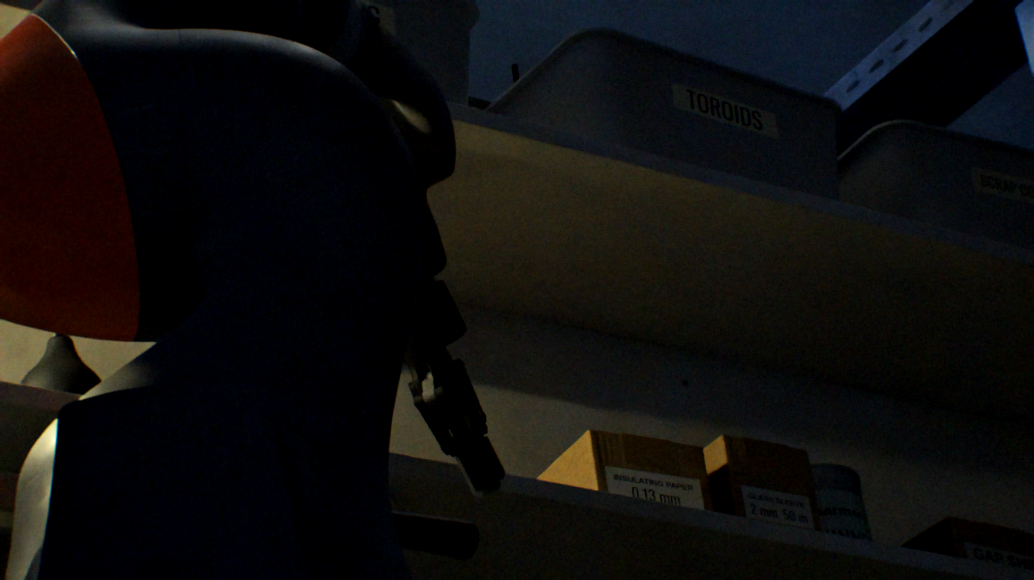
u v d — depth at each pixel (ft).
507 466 8.272
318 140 4.426
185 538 3.761
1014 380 9.330
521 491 7.222
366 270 4.354
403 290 4.440
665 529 7.474
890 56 11.730
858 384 9.250
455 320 6.906
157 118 4.383
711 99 8.435
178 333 4.236
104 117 4.386
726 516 7.559
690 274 8.531
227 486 3.806
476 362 8.445
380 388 4.315
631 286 8.559
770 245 8.429
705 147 8.319
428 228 6.855
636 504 7.409
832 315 8.834
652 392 8.768
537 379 8.538
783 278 8.606
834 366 9.127
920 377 9.249
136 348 7.796
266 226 4.347
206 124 4.389
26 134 4.394
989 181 8.947
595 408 8.598
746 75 8.549
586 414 8.563
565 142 7.871
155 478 3.816
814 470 8.259
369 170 4.453
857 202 8.940
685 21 14.909
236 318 4.218
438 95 6.747
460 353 8.431
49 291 4.429
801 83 15.518
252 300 4.247
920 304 8.828
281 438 3.975
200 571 3.731
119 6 4.751
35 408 6.578
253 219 4.357
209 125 4.389
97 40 4.540
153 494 3.802
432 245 6.856
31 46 4.588
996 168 8.998
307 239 4.329
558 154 7.889
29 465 4.183
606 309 8.665
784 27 15.045
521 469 8.295
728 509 7.789
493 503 7.241
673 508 7.472
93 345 7.724
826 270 8.589
